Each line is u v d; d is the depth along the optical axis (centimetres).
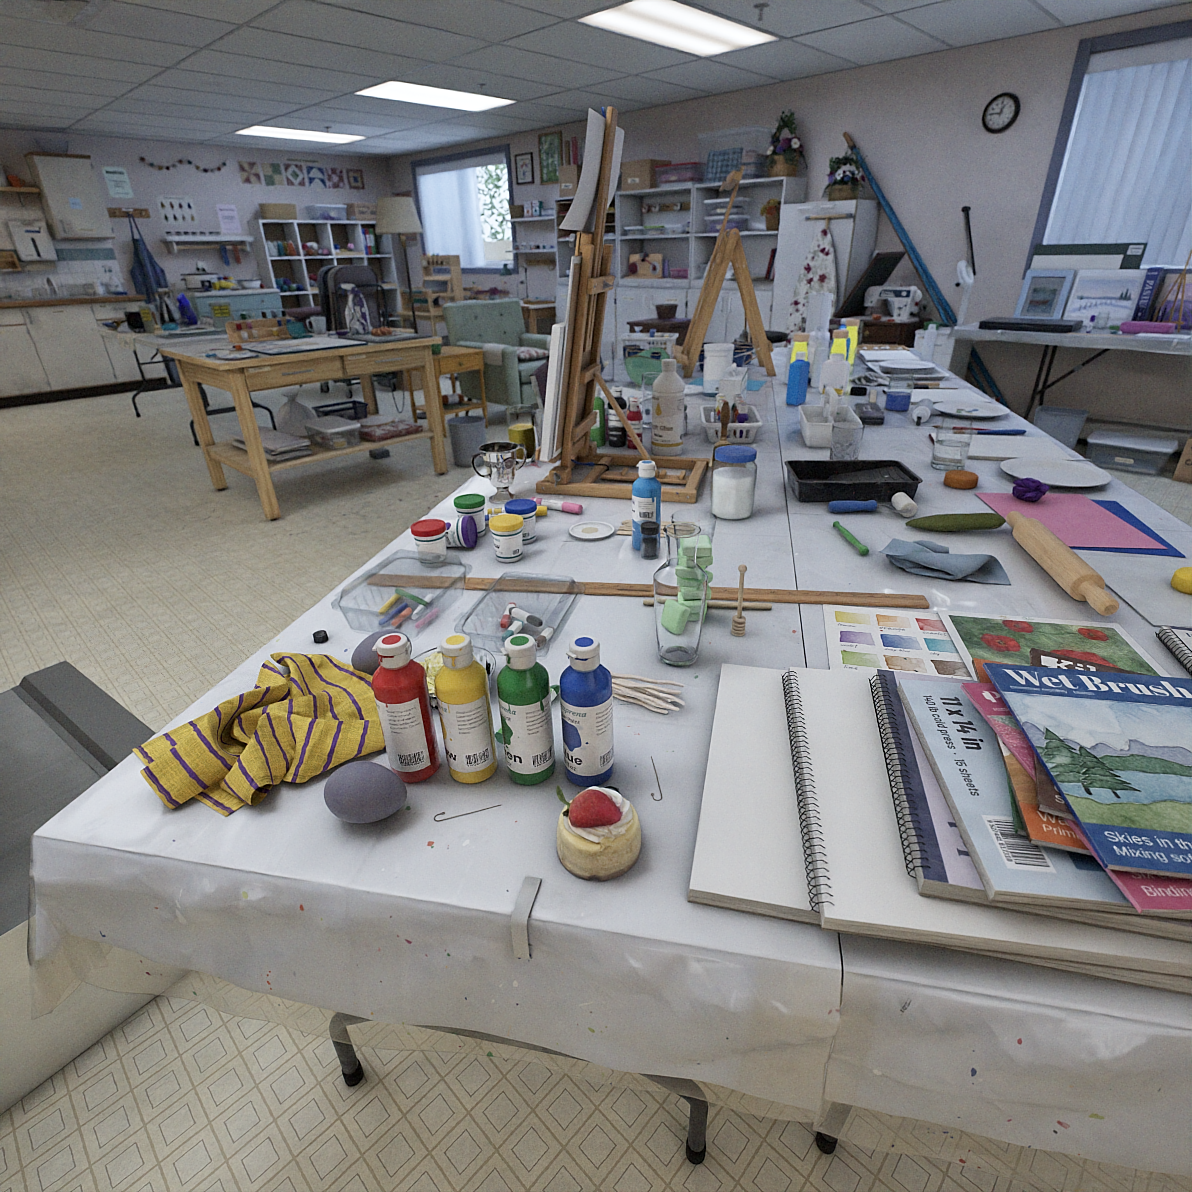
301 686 83.1
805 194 513.5
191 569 295.0
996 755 63.5
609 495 150.5
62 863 64.7
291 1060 114.0
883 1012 51.8
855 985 51.5
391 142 731.8
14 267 639.4
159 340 452.8
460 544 125.2
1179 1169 51.7
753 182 510.4
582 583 111.2
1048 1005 49.2
